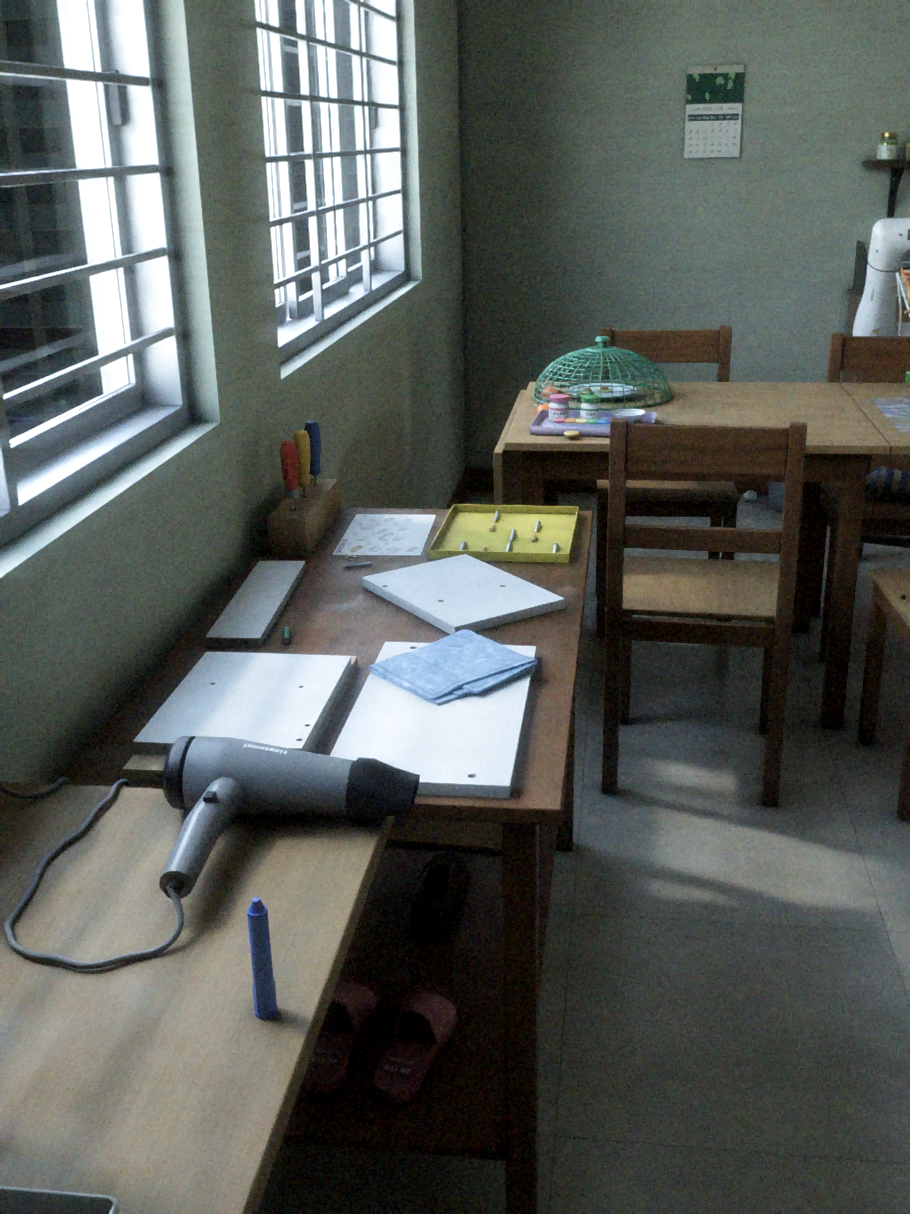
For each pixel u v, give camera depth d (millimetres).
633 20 4789
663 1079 2068
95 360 1769
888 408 3331
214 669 1730
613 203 5027
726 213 4985
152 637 1863
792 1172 1878
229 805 1225
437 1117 1723
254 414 2345
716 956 2373
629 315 5171
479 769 1475
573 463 3107
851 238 4957
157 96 1961
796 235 4980
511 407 5367
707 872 2642
